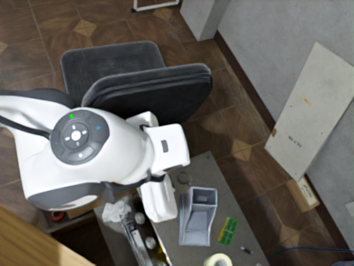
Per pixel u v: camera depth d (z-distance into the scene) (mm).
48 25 1993
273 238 1718
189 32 2233
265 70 1871
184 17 2264
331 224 1764
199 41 2217
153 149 467
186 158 473
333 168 1629
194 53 2158
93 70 1367
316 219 1825
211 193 737
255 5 1762
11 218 792
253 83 2013
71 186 391
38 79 1814
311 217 1824
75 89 1317
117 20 2135
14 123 356
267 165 1909
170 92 924
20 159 417
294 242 1735
